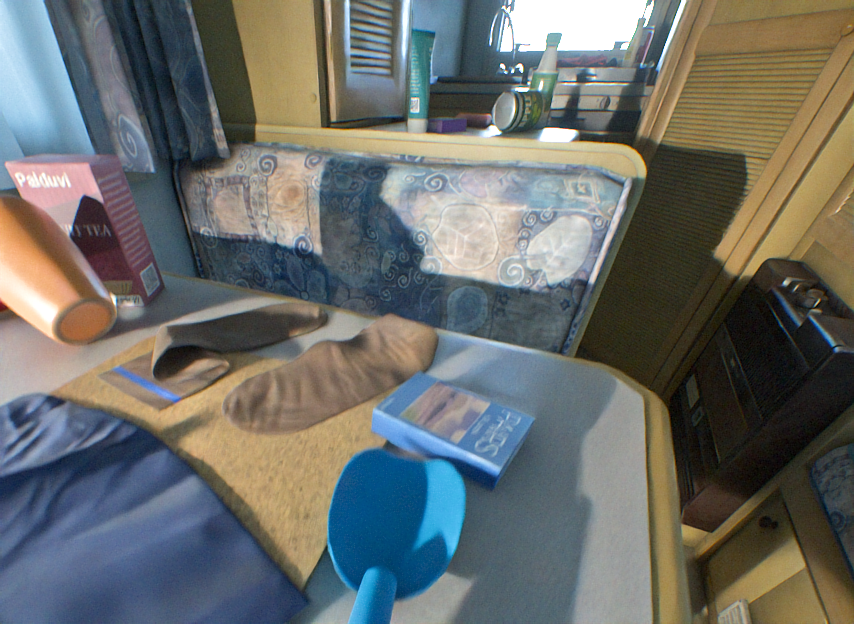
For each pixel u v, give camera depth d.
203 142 0.728
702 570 0.992
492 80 1.628
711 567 0.931
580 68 1.470
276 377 0.315
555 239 0.601
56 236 0.325
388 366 0.333
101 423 0.270
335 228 0.730
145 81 0.680
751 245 1.131
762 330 0.907
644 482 0.245
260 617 0.173
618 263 1.570
